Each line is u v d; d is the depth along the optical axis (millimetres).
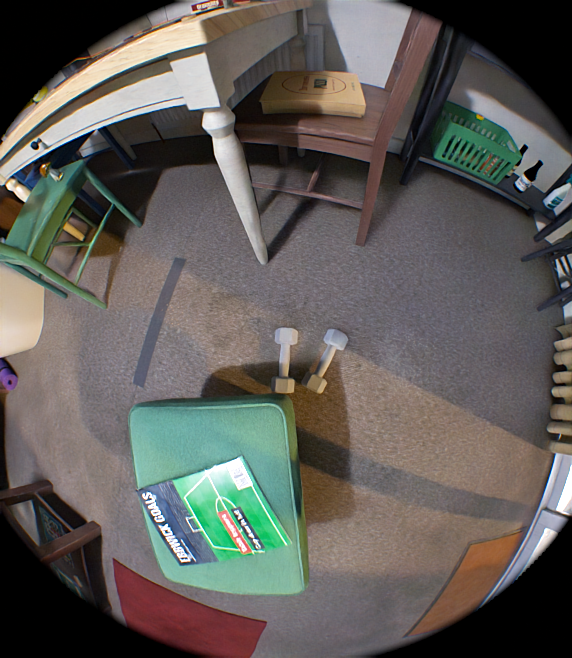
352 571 565
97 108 248
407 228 861
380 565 561
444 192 902
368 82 652
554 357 659
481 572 455
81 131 299
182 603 524
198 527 345
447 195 897
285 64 598
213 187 979
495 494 577
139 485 378
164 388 774
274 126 453
